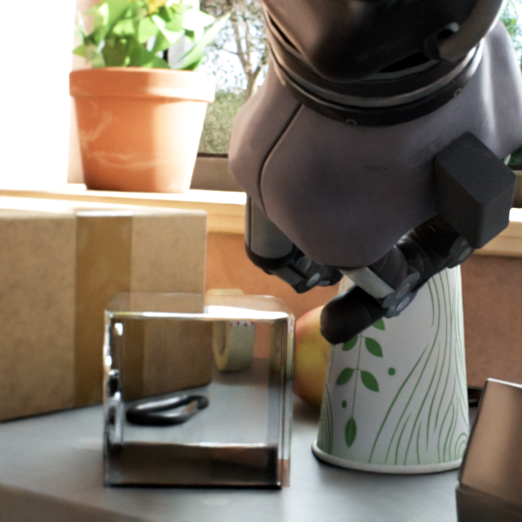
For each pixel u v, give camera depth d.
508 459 0.405
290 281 0.440
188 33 0.934
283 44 0.295
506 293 0.759
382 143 0.320
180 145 0.904
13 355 0.586
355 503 0.480
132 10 0.870
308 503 0.477
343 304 0.413
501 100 0.353
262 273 0.841
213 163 1.073
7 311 0.580
